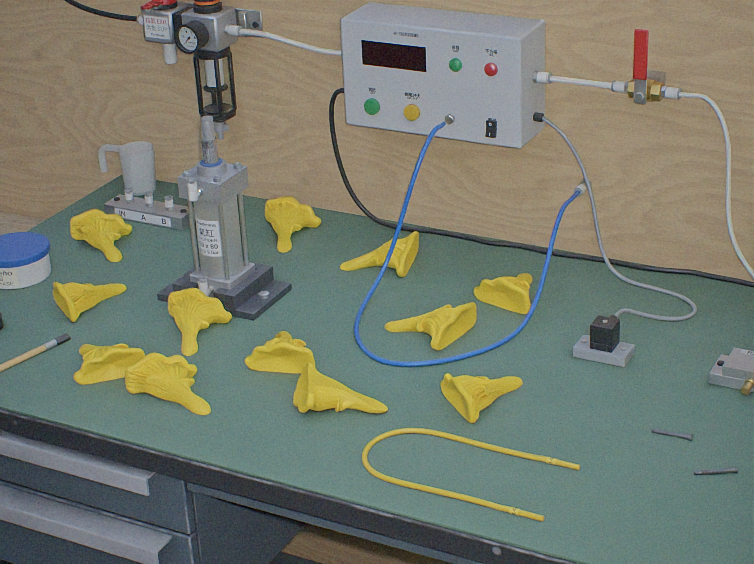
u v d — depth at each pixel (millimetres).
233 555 1834
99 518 1788
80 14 2307
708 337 1826
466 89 1945
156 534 1754
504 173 2071
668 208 1976
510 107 1926
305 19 2118
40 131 2450
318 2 2096
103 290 1986
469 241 2103
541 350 1817
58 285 1942
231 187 1898
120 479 1699
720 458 1591
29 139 2470
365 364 1806
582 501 1533
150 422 1710
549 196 2053
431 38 1938
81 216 2155
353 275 2024
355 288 1989
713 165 1921
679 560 1439
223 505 1792
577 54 1945
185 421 1708
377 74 1999
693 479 1559
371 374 1784
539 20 1940
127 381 1758
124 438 1682
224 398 1750
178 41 2119
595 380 1747
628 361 1779
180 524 1735
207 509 1760
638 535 1477
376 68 1996
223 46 2138
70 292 1944
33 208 2533
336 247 2106
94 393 1774
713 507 1513
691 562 1435
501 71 1910
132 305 1975
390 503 1546
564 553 1457
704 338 1825
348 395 1704
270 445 1655
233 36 2156
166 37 2165
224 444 1661
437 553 1570
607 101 1953
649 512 1511
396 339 1858
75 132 2415
